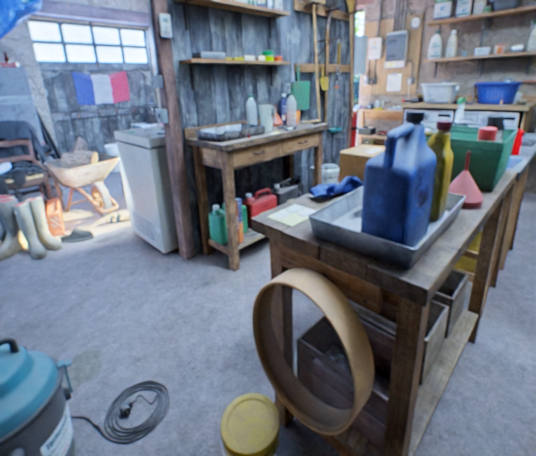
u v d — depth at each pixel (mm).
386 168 754
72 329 1914
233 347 1740
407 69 4496
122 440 1302
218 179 2711
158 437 1308
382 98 4878
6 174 3275
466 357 1628
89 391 1518
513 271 2325
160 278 2390
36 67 4831
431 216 982
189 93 2362
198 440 1291
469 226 960
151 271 2485
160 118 2264
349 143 4173
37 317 2027
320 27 3313
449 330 1513
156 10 2072
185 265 2551
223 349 1730
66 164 3303
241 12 2562
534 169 3771
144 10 5810
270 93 2969
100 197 3539
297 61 3156
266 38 2807
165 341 1798
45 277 2459
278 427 1103
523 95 3664
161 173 2509
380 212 786
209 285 2286
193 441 1288
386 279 748
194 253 2667
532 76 3592
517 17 3568
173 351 1728
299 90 3122
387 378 1301
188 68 2319
